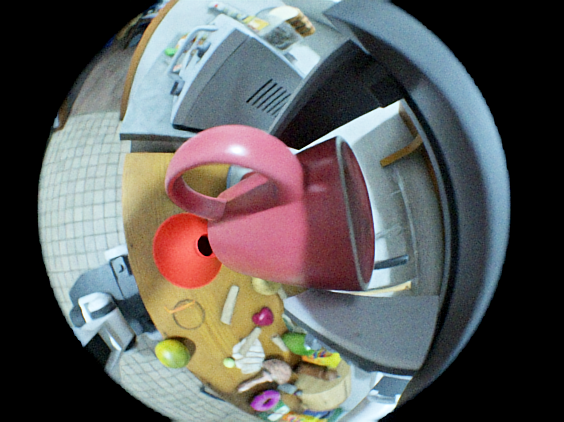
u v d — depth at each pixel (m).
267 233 0.059
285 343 0.287
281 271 0.061
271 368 0.203
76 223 0.296
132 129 0.174
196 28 0.096
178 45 0.251
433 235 0.226
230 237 0.079
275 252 0.058
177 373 0.392
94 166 0.466
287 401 0.182
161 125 0.230
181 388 0.290
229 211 0.081
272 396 0.159
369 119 0.311
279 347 0.295
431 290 0.208
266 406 0.123
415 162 0.250
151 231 0.208
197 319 0.207
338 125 0.056
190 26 0.265
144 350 0.348
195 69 0.154
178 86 0.181
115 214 0.598
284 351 0.295
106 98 0.434
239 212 0.074
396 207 0.301
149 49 0.262
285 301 0.056
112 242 0.534
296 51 0.395
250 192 0.072
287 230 0.052
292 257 0.053
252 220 0.065
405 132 0.251
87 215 0.396
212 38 0.128
